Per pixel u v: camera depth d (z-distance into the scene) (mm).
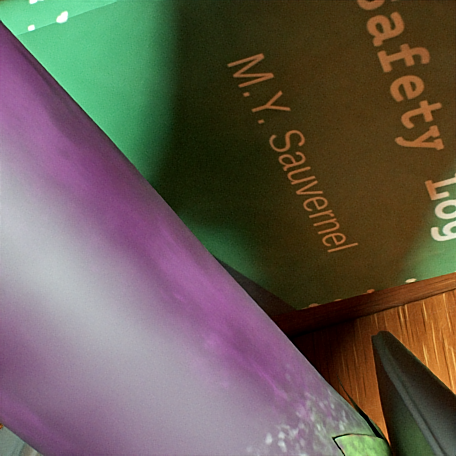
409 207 318
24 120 122
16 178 119
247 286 349
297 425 134
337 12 254
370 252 336
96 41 258
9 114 121
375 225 324
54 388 125
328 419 139
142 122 282
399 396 136
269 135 288
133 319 124
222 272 138
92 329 123
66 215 122
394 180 307
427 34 261
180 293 128
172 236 132
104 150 130
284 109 280
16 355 123
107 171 128
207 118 282
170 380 126
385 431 366
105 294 123
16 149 120
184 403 127
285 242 329
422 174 305
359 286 352
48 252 121
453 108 283
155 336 125
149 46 260
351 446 138
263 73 269
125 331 124
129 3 248
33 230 120
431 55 267
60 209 121
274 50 263
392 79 273
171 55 263
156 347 125
